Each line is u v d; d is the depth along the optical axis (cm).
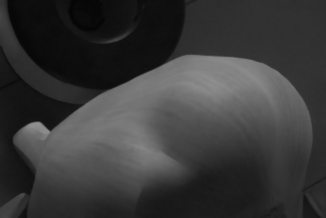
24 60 32.3
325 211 15.4
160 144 13.9
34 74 32.8
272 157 14.9
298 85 39.9
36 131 18.5
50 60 31.4
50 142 16.2
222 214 14.5
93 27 34.2
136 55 32.5
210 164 13.9
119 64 32.2
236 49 39.2
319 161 39.6
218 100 14.1
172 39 33.0
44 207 15.1
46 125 35.9
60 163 14.6
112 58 32.2
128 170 13.7
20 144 18.6
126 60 32.3
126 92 15.9
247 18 39.7
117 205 13.8
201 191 14.1
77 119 16.4
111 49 32.2
